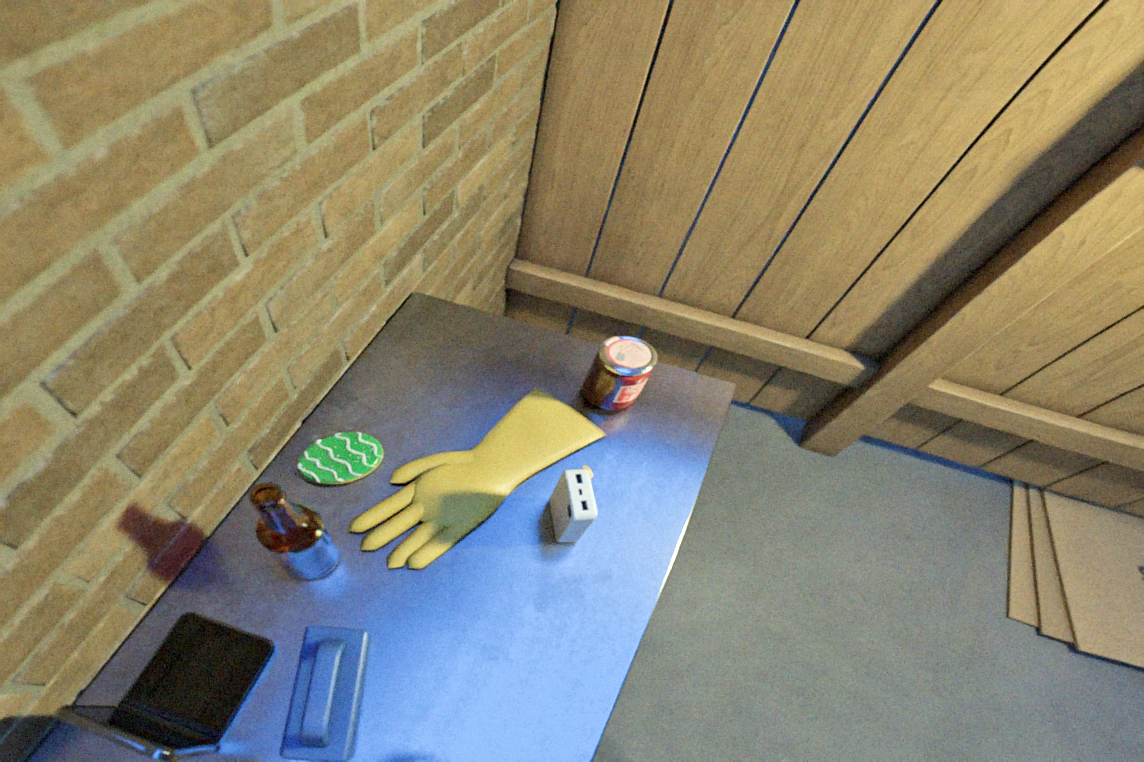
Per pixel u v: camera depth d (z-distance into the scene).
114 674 0.637
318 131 0.585
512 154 1.160
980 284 1.086
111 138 0.385
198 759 0.591
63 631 0.556
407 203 0.850
